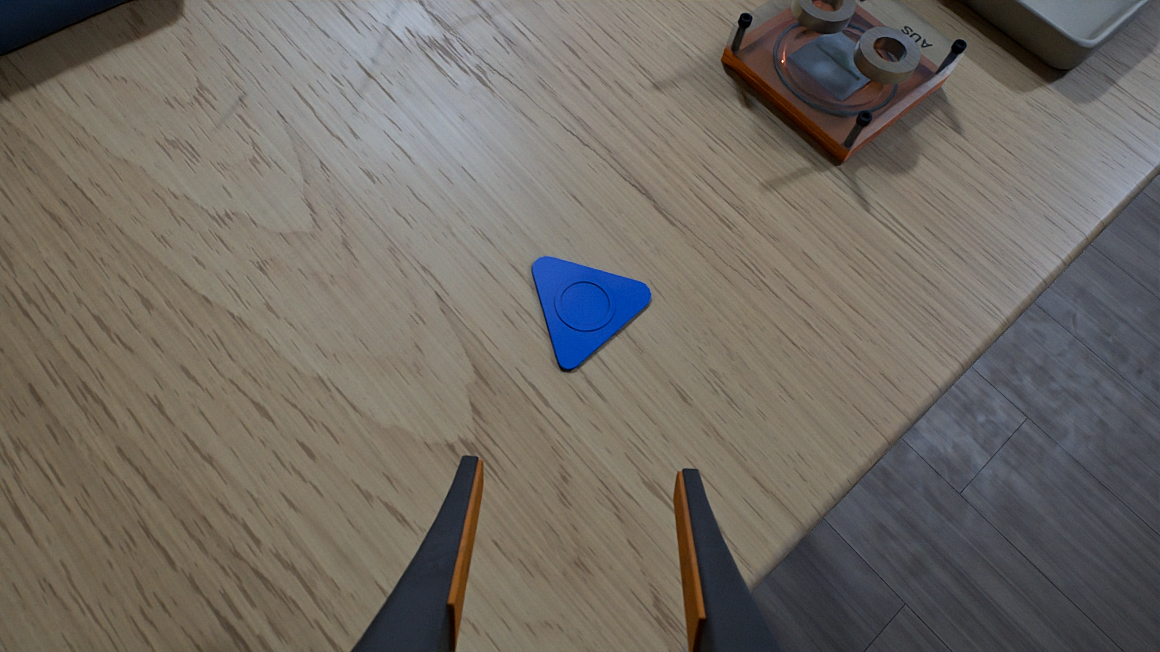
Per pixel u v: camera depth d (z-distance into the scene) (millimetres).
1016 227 278
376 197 259
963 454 1211
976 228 277
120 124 262
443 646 135
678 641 206
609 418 232
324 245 249
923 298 261
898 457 1198
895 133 293
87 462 212
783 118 291
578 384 236
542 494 220
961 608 1105
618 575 212
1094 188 290
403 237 253
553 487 221
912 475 1187
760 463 230
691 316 250
